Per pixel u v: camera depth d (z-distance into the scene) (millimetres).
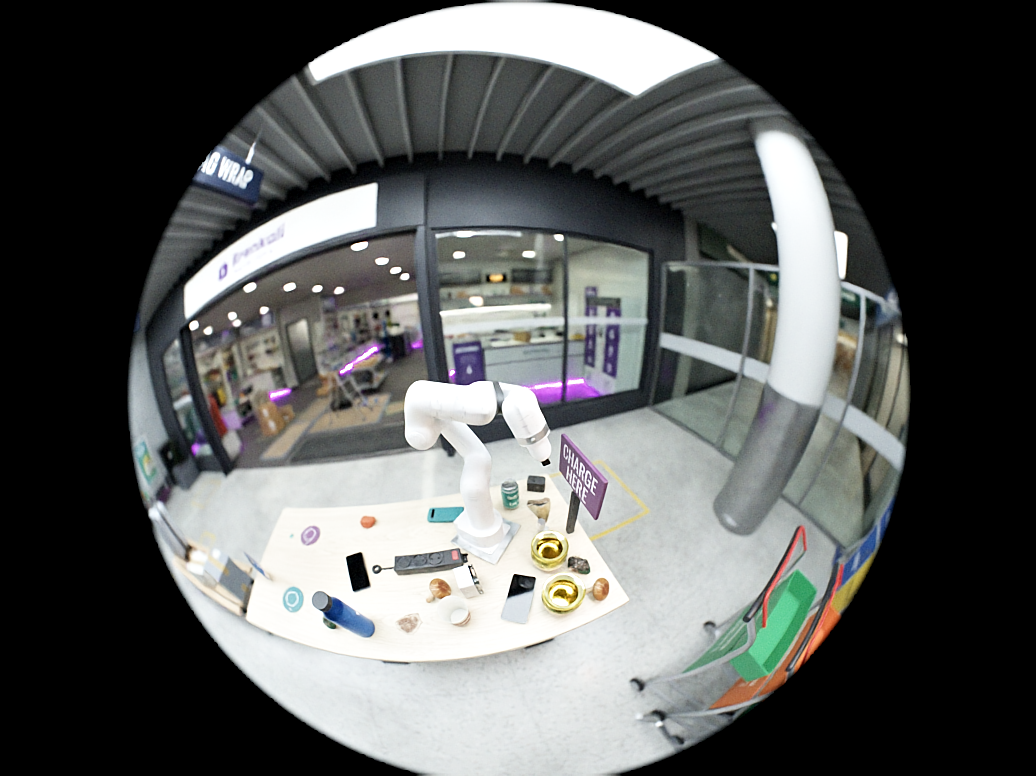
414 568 519
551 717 348
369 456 2529
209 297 803
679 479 1968
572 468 609
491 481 2208
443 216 1745
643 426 2986
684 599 886
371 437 2939
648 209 2250
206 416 1235
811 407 669
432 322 2118
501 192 1791
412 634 348
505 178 1732
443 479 2227
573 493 611
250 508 1274
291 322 4694
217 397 2781
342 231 1370
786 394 844
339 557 519
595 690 483
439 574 542
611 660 652
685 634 649
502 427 2795
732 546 1102
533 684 573
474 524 612
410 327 9422
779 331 878
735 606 645
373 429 3148
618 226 2256
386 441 2857
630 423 3089
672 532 1431
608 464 2341
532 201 1910
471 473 574
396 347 8050
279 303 3775
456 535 674
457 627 390
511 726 296
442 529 704
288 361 5020
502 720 336
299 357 5645
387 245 2601
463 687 534
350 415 3590
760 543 984
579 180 1910
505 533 682
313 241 1287
